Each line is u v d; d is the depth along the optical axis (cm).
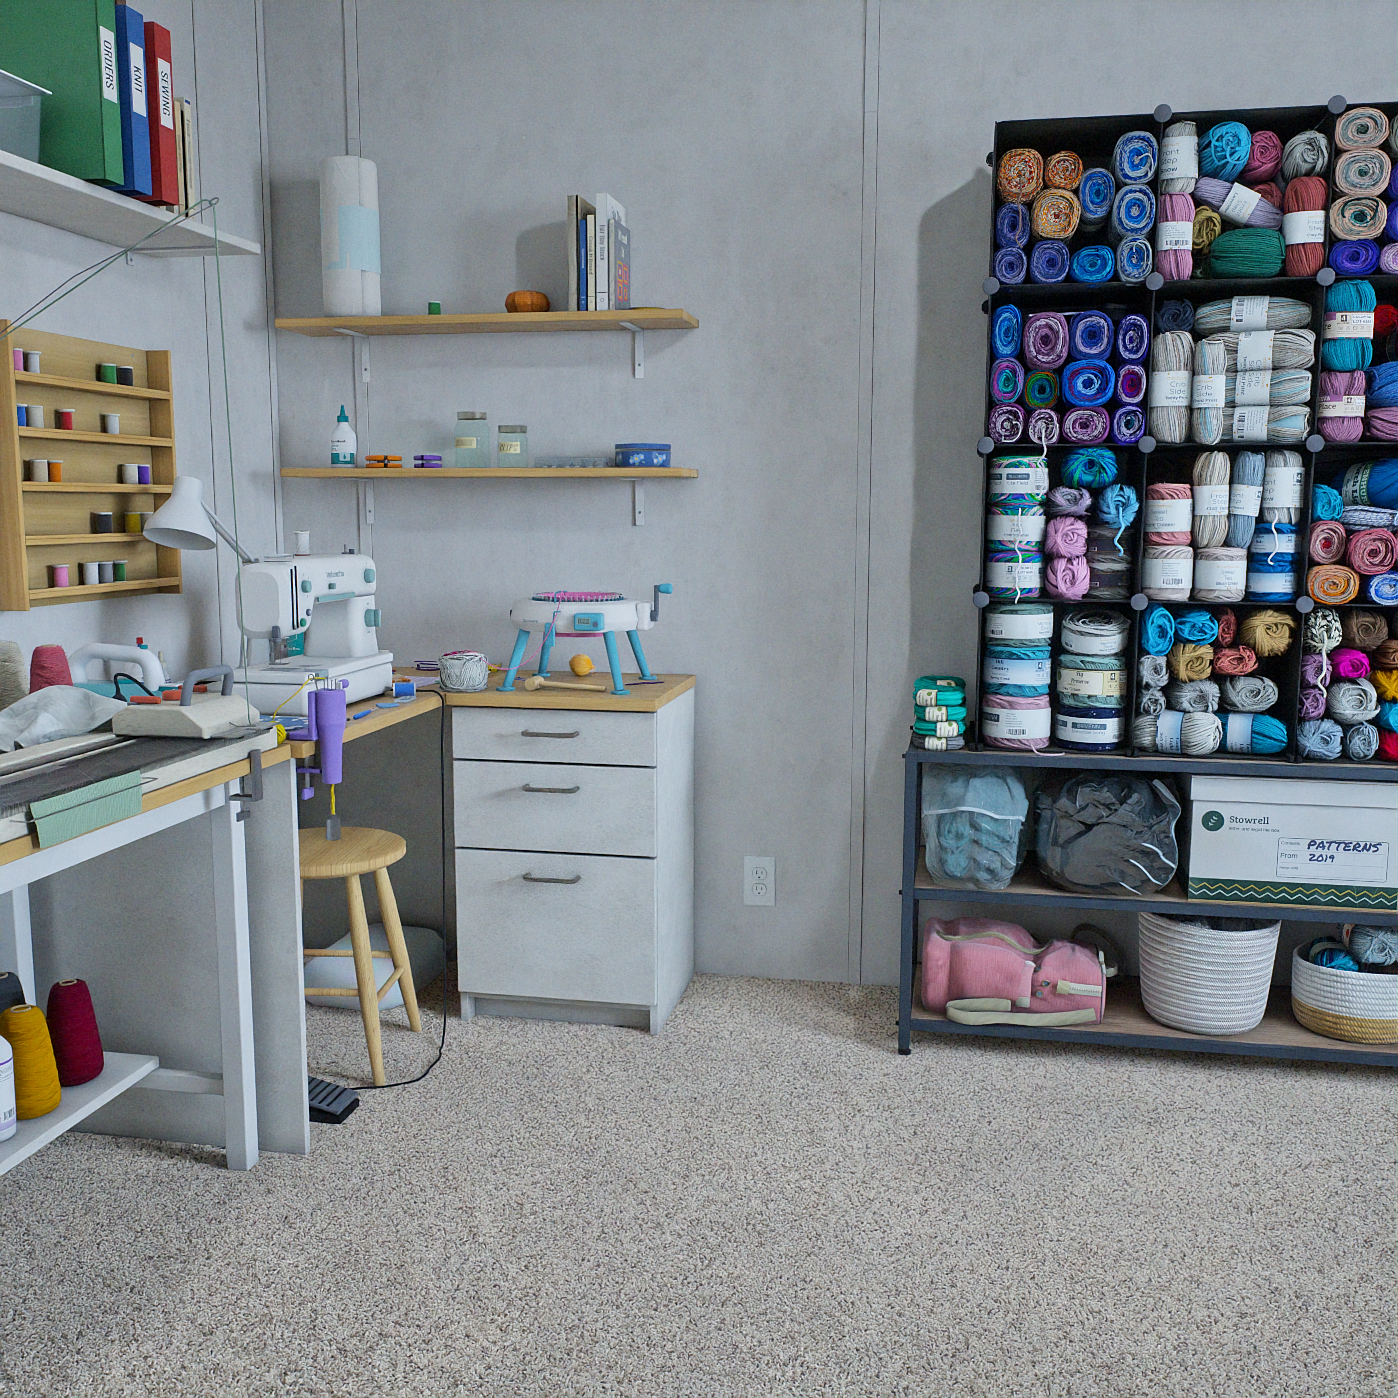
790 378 316.7
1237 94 290.7
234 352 321.4
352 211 314.3
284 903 238.7
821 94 306.9
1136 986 310.0
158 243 272.9
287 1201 228.3
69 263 262.2
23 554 242.8
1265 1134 254.1
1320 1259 212.0
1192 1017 280.5
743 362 318.3
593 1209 226.4
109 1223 221.7
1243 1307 199.1
